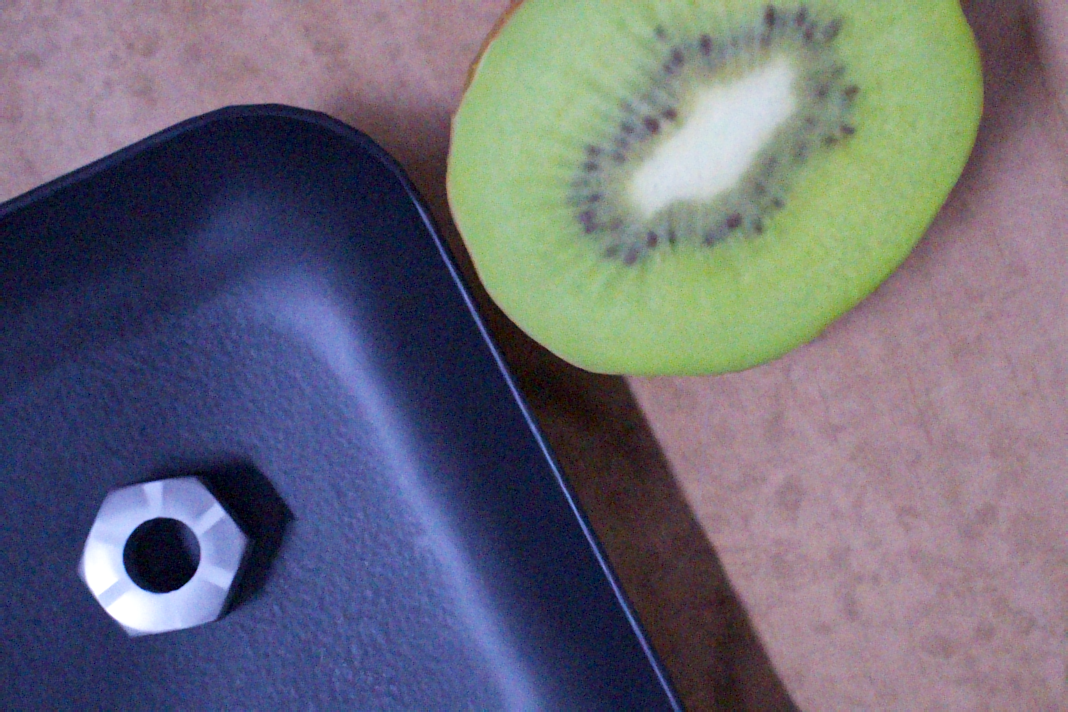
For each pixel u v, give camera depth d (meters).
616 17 0.162
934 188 0.174
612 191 0.170
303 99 0.200
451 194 0.168
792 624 0.197
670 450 0.199
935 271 0.204
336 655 0.190
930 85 0.169
